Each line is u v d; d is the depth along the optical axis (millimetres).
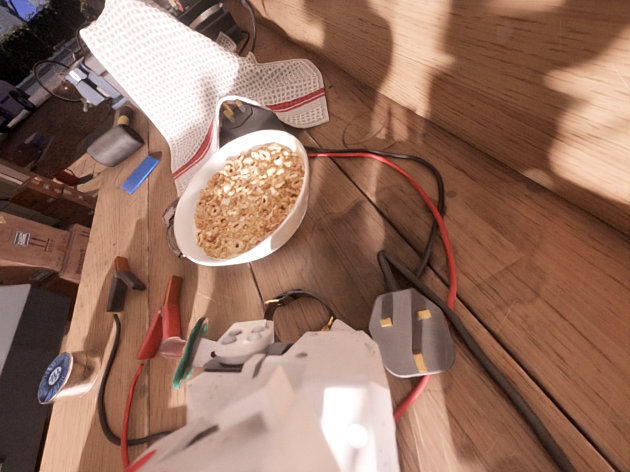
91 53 340
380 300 143
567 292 135
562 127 131
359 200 220
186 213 229
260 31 556
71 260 1249
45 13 12648
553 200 159
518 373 127
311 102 324
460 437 125
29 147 4852
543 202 161
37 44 13152
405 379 145
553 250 146
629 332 119
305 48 408
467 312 149
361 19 229
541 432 110
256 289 220
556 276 140
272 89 342
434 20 161
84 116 5179
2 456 698
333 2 253
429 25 167
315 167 265
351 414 54
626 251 133
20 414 775
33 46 13088
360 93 296
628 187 121
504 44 132
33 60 13352
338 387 55
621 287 127
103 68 336
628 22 90
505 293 146
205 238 204
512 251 155
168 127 414
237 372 73
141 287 275
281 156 213
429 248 172
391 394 144
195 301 242
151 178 416
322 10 283
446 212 184
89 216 2529
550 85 125
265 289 215
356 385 55
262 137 234
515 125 155
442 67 179
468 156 198
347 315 176
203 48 349
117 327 258
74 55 4336
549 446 108
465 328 138
